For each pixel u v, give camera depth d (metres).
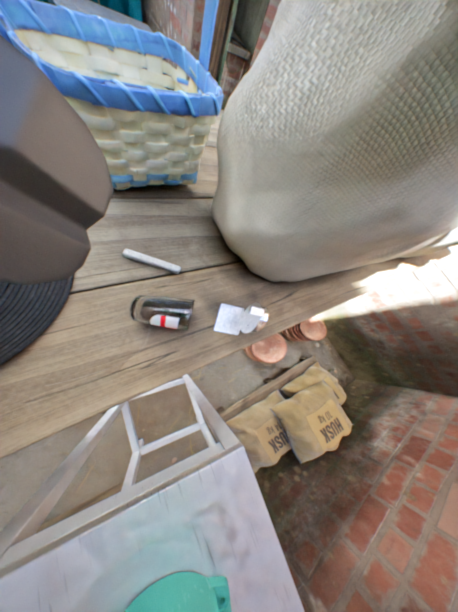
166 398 1.032
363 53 0.090
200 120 0.188
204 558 0.242
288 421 0.876
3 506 0.714
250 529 0.271
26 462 0.771
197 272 0.246
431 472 0.729
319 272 0.254
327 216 0.151
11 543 0.222
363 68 0.091
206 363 0.211
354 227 0.154
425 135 0.091
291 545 0.661
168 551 0.232
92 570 0.206
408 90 0.085
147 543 0.228
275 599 0.255
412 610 0.458
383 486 0.740
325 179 0.133
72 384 0.162
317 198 0.145
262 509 0.284
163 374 0.191
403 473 0.760
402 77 0.083
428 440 0.857
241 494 0.281
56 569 0.197
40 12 0.152
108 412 0.669
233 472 0.286
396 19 0.080
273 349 1.231
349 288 0.358
